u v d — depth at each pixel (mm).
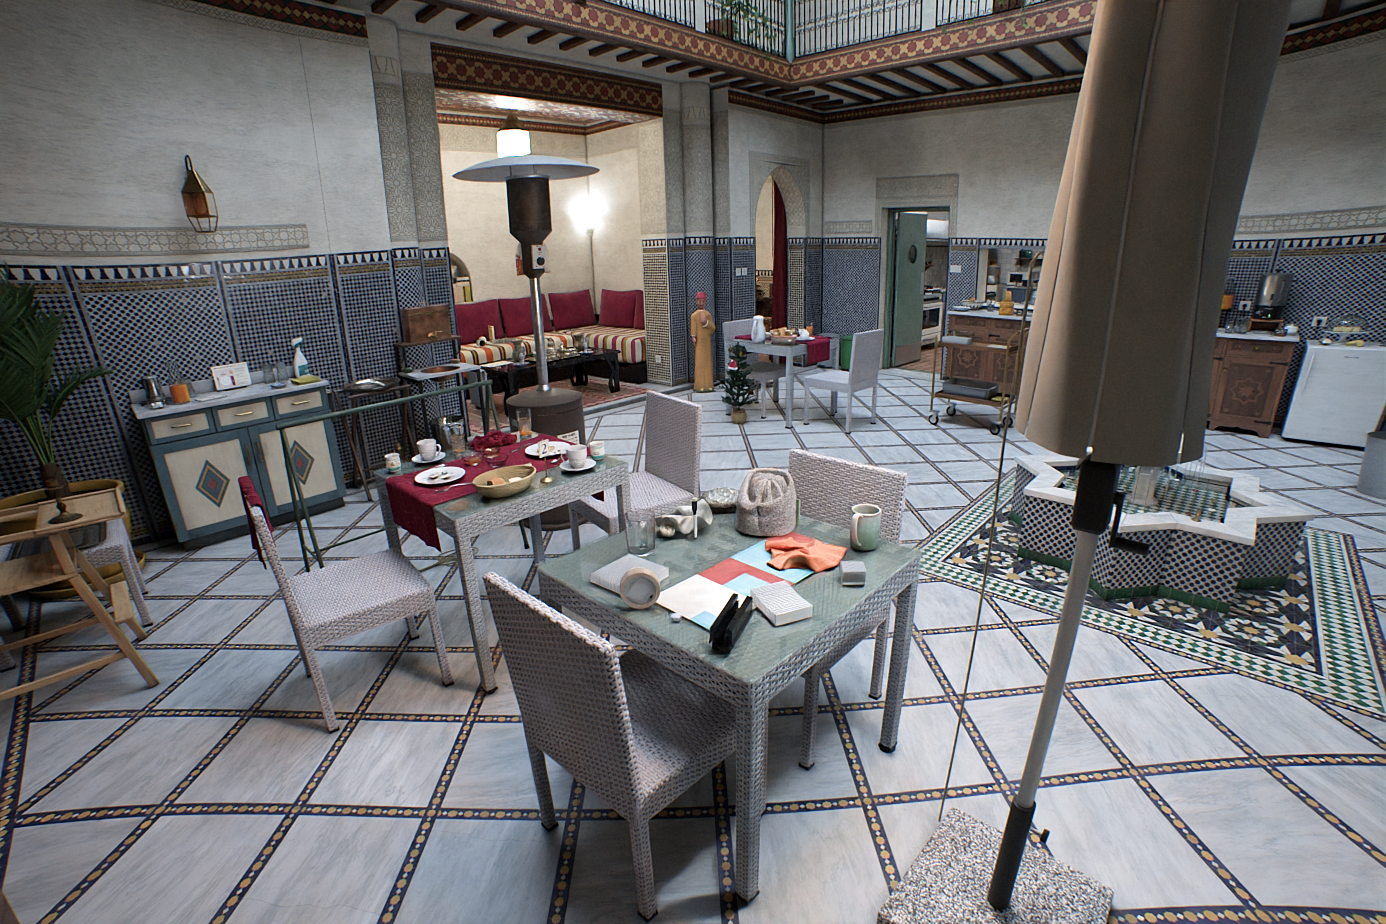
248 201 3809
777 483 2005
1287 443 5073
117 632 2318
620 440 5682
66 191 3212
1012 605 2905
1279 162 5104
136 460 3644
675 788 1480
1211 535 2663
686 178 6960
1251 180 5247
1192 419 942
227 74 3588
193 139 3537
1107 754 1975
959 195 7094
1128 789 1831
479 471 2629
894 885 1592
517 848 1740
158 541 3788
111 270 3391
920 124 7167
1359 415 4759
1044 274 1068
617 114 6329
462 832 1789
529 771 2036
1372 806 1752
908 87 6831
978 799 1848
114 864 1675
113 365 3478
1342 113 4822
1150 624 2669
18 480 3290
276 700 2347
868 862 1667
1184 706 2160
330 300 4318
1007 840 1393
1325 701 2149
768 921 1514
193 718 2235
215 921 1514
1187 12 790
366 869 1655
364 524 4024
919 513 3980
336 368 4448
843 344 8378
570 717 1444
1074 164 972
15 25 3024
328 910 1537
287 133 3882
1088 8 4699
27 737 2162
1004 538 3586
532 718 1626
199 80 3502
